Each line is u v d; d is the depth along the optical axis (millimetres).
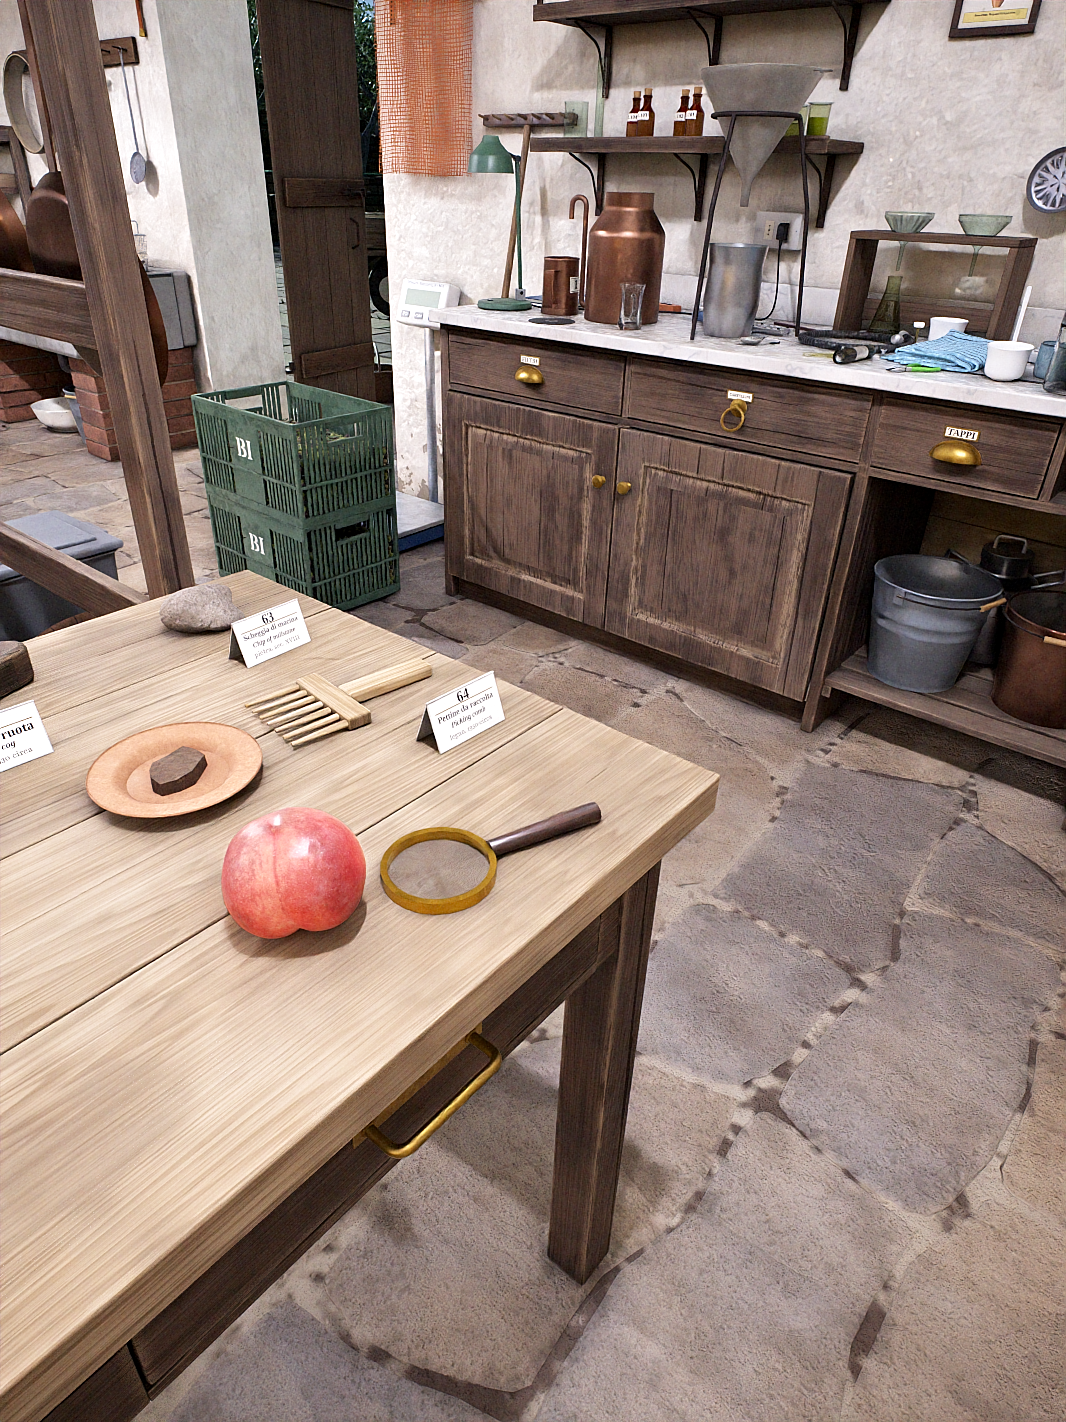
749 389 2040
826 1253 1176
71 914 619
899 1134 1326
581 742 822
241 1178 459
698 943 1652
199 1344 535
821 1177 1267
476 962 589
